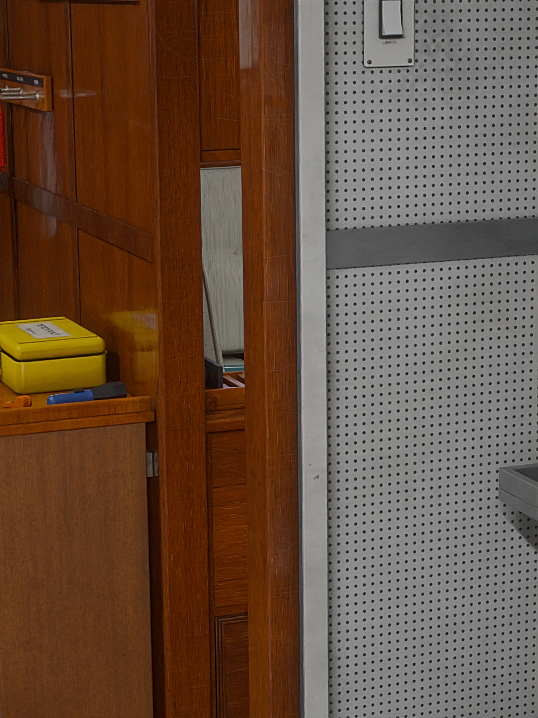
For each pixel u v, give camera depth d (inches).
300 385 82.41
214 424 115.09
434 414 85.22
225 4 111.12
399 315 83.62
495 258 84.83
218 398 117.51
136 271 116.82
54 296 137.99
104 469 115.01
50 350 120.28
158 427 114.03
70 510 114.71
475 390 85.76
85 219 126.68
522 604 88.91
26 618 115.02
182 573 115.80
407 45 81.09
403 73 81.44
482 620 88.27
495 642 88.77
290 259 80.92
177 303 112.28
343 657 85.92
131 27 113.35
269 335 81.25
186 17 109.10
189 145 110.66
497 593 88.29
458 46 82.15
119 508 115.86
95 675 117.42
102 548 115.96
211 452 115.93
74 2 125.50
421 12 81.20
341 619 85.50
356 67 80.59
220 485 116.54
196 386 113.76
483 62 82.74
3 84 145.38
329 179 81.13
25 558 114.25
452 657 88.06
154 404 115.53
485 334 85.39
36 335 122.74
